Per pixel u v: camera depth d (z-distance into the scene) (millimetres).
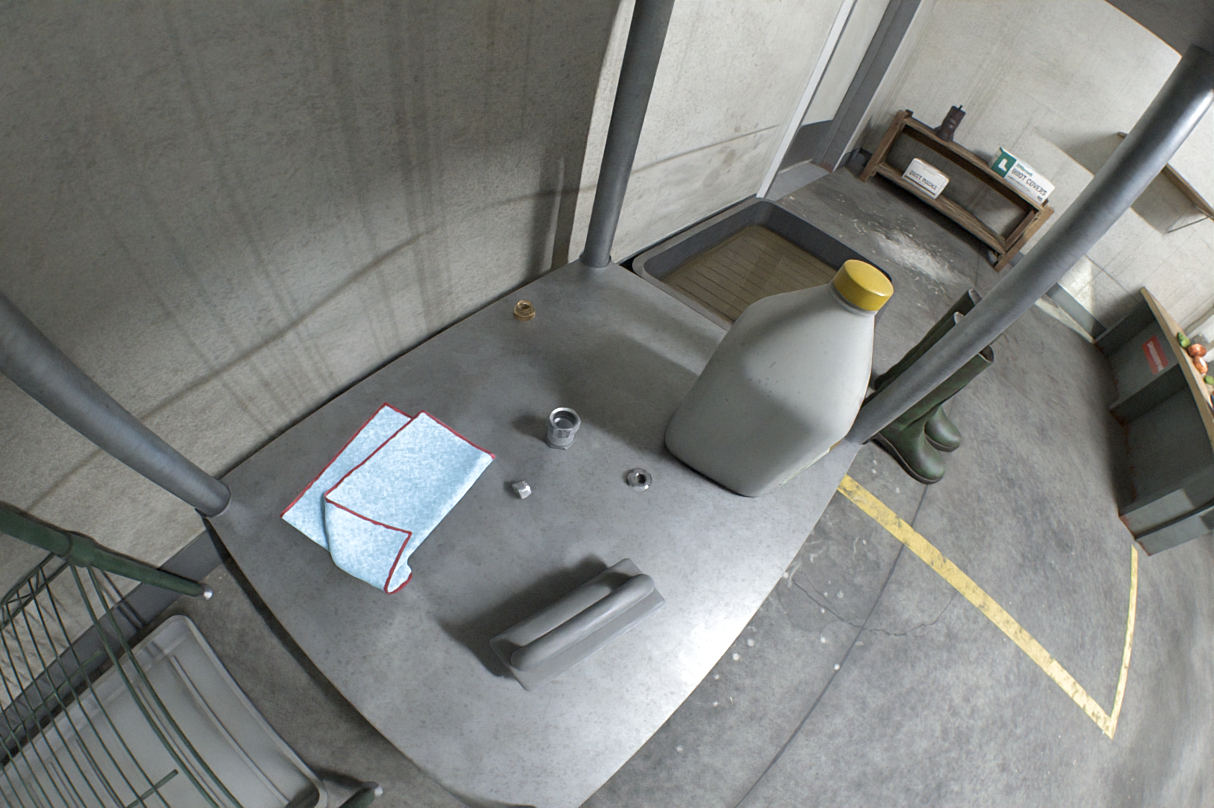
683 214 977
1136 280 1151
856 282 290
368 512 442
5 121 102
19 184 137
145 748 396
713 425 434
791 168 1623
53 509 296
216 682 486
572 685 378
